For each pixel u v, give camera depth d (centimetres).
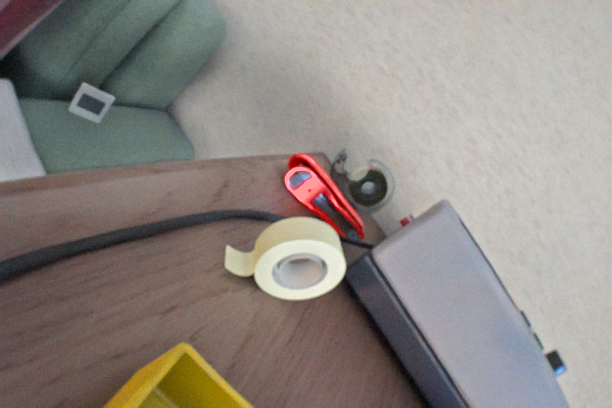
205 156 65.6
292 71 56.8
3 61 40.0
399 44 50.2
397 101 52.1
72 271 11.3
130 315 12.3
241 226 23.1
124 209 15.5
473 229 51.4
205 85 63.0
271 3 55.7
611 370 45.4
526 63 44.1
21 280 9.3
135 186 17.1
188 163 22.6
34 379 7.8
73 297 10.7
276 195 30.7
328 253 19.1
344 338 24.4
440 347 25.0
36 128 32.5
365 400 21.2
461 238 24.2
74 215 12.8
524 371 22.0
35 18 29.2
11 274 8.8
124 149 44.3
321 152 54.2
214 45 54.4
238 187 26.1
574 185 44.6
